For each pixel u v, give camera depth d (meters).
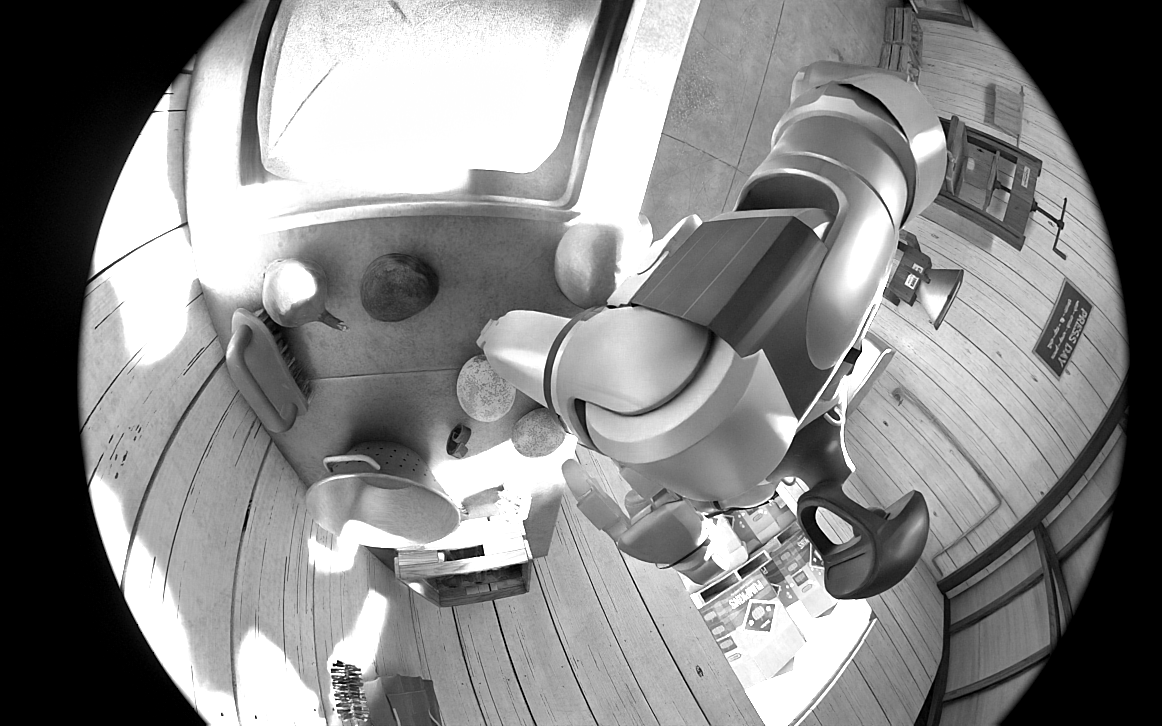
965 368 1.017
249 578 0.136
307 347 0.241
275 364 0.201
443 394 0.373
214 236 0.102
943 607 0.773
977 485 0.867
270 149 0.080
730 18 0.552
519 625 0.789
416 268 0.236
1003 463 0.696
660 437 0.060
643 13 0.144
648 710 0.592
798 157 0.059
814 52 0.671
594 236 0.238
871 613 0.896
